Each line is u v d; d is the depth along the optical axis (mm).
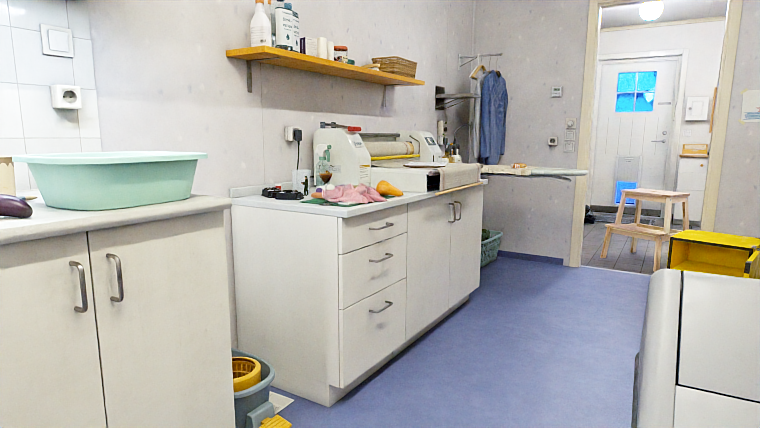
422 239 2292
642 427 678
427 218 2317
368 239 1874
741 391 652
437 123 3660
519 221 4118
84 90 1469
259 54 1862
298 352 1920
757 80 3148
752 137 3205
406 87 3198
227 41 1917
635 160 6417
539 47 3826
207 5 1822
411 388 2022
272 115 2169
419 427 1752
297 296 1877
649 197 3960
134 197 1062
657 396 685
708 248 3105
